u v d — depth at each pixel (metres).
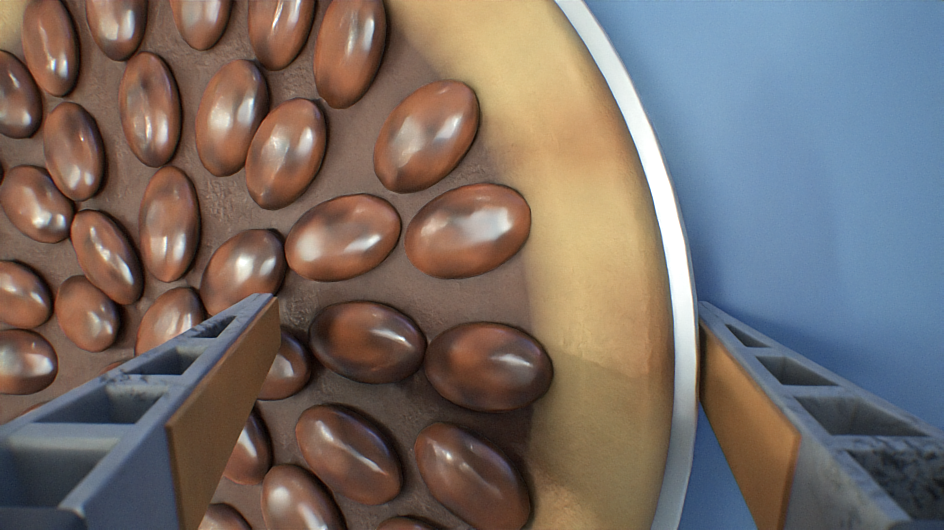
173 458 0.099
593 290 0.131
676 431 0.133
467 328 0.141
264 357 0.141
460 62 0.141
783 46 0.148
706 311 0.144
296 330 0.160
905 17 0.140
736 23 0.151
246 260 0.157
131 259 0.172
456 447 0.141
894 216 0.142
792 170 0.149
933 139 0.139
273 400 0.159
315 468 0.154
